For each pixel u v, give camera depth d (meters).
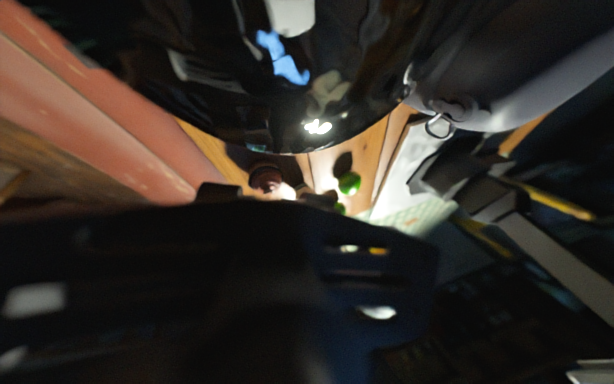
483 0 0.109
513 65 0.122
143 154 0.548
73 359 0.063
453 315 2.735
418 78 0.124
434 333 2.615
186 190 0.669
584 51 0.115
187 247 0.064
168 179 0.620
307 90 0.091
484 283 2.733
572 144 3.082
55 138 0.479
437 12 0.094
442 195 0.535
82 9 0.065
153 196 0.643
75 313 0.059
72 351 0.834
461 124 0.152
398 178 0.540
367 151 0.432
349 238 0.092
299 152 0.132
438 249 0.085
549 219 2.621
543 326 2.749
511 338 2.700
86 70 0.423
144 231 0.072
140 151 0.541
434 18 0.096
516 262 2.910
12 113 0.441
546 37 0.117
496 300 2.614
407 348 2.390
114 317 0.061
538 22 0.120
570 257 0.372
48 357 0.789
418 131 0.426
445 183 0.518
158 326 1.171
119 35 0.069
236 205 0.063
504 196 0.462
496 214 0.465
